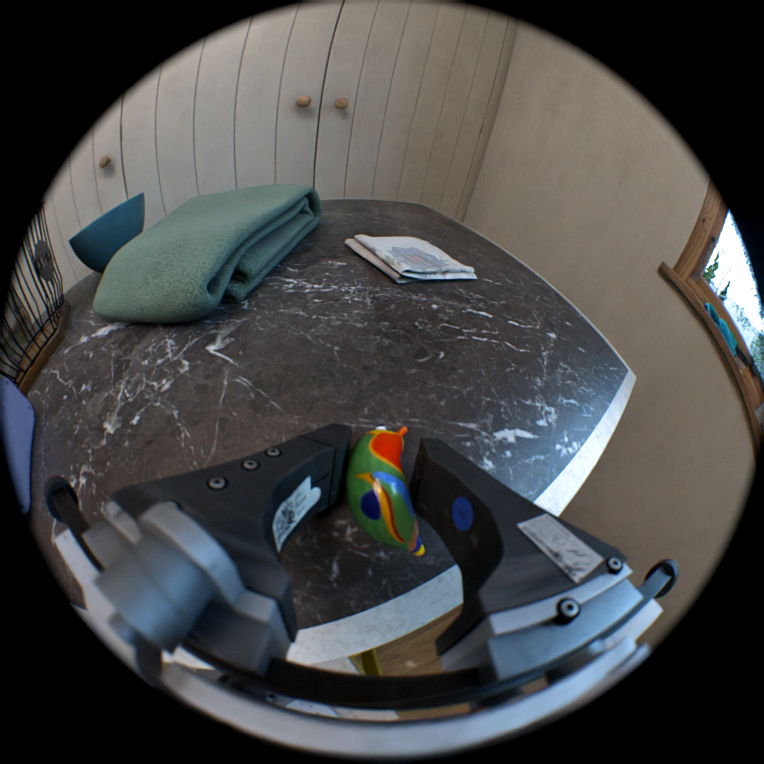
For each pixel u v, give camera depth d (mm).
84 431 68
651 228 189
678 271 198
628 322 342
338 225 310
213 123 195
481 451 120
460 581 77
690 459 177
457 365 157
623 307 345
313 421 117
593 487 492
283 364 136
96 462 63
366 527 72
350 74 208
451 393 141
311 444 72
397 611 66
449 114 361
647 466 313
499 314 212
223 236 126
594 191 280
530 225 510
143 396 101
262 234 177
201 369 123
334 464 74
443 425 127
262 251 180
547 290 301
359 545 84
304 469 61
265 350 140
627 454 382
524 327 208
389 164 480
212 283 137
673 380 242
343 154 415
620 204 235
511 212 546
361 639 55
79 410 73
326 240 263
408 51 153
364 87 253
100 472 61
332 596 67
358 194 534
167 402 104
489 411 137
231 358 132
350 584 72
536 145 336
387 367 146
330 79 210
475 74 218
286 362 137
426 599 71
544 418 140
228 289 157
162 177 226
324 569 74
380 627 60
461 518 58
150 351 122
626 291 323
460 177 572
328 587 69
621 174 182
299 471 58
